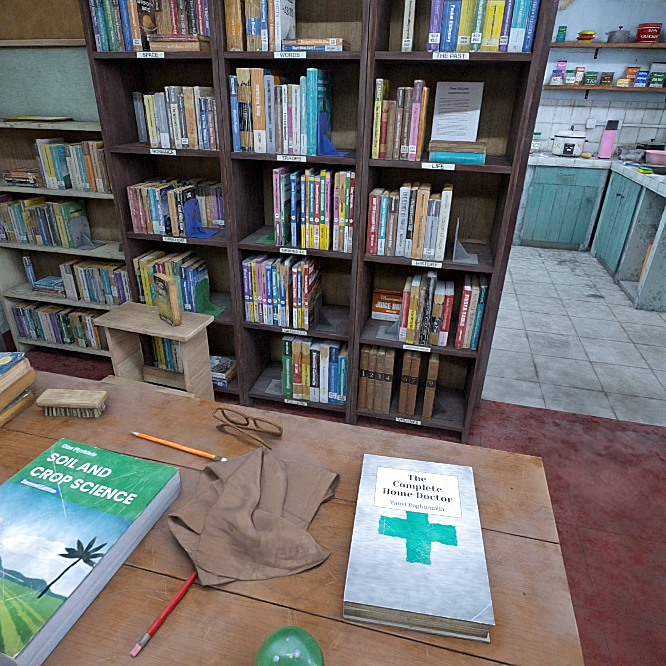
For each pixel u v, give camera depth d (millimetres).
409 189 1548
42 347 2559
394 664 491
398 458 723
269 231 1908
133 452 770
